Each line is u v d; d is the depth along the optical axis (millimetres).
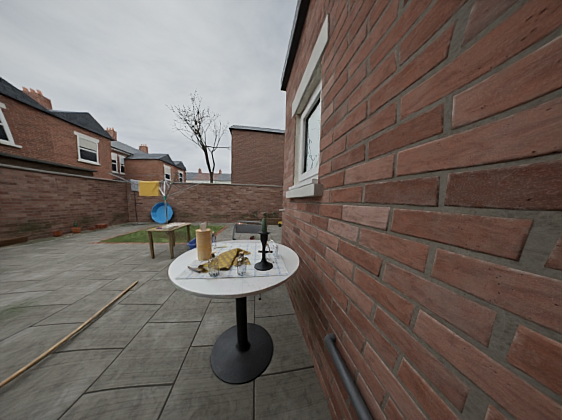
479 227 185
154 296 1349
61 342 766
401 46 284
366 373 396
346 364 497
